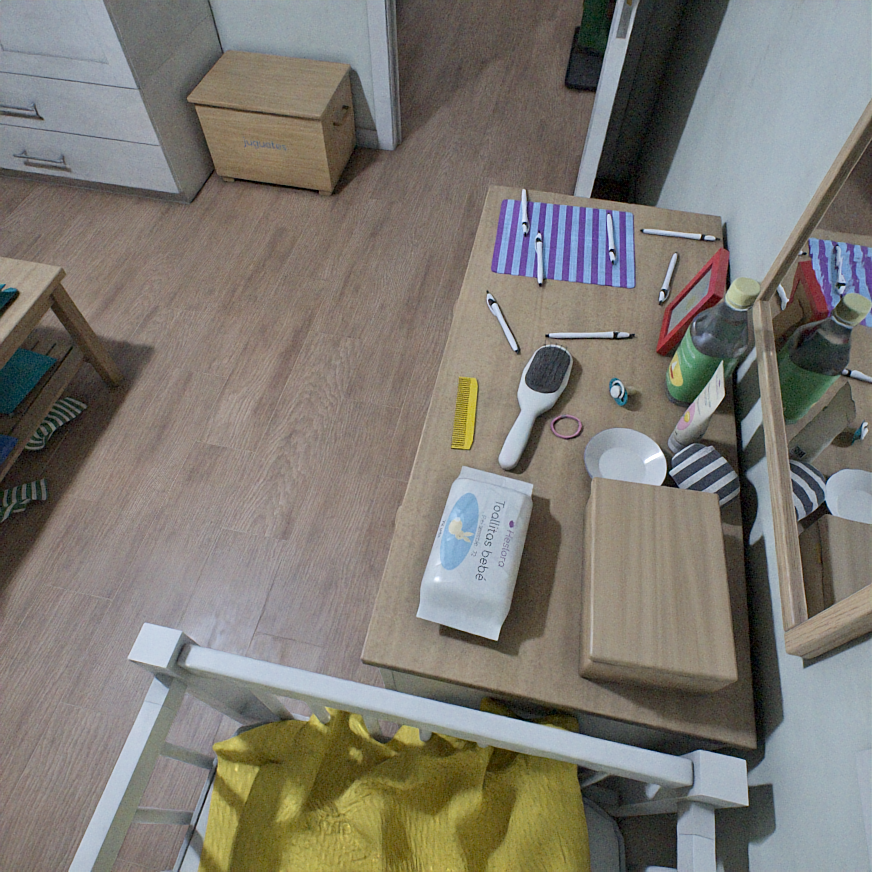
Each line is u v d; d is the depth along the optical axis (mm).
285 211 2456
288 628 1543
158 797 1338
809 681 593
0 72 2103
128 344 2059
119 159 2303
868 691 505
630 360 933
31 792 1341
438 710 644
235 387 1963
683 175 1585
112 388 1956
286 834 772
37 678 1471
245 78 2329
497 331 963
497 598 673
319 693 653
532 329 966
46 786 1347
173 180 2331
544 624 710
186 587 1598
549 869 712
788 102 931
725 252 867
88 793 1341
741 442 871
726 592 643
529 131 2791
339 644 1522
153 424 1881
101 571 1620
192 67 2315
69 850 1284
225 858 769
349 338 2084
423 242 2361
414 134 2768
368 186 2553
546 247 1072
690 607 634
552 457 836
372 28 2296
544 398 869
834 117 764
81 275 2241
